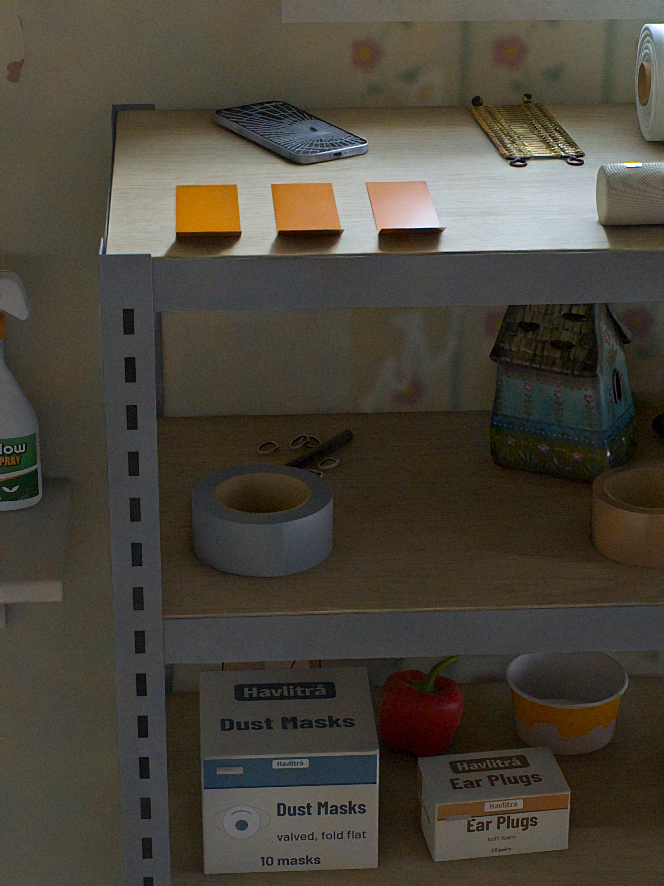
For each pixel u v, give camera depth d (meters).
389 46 2.003
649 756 2.136
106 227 1.716
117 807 2.302
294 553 1.827
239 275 1.657
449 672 2.263
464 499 1.962
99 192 2.040
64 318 2.086
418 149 1.897
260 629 1.776
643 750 2.146
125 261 1.645
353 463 2.030
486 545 1.882
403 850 1.994
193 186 1.800
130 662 1.778
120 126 1.957
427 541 1.888
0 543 2.021
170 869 1.966
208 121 1.972
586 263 1.671
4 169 2.026
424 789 1.996
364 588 1.811
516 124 1.957
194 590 1.807
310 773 1.925
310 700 1.993
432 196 1.781
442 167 1.851
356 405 2.140
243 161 1.865
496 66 2.016
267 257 1.656
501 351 1.978
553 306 1.969
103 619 2.214
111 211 1.744
